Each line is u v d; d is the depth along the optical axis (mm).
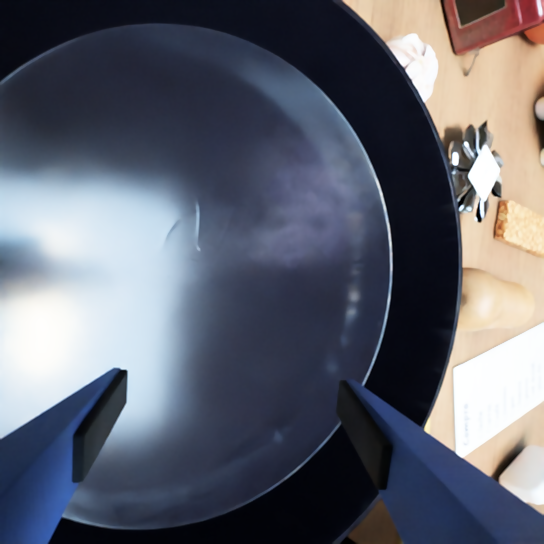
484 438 449
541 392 514
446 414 412
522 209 436
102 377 93
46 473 60
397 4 336
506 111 433
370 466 81
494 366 449
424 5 353
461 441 425
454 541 54
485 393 443
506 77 428
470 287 344
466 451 431
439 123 374
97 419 78
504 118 431
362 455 86
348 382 105
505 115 432
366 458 83
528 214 443
